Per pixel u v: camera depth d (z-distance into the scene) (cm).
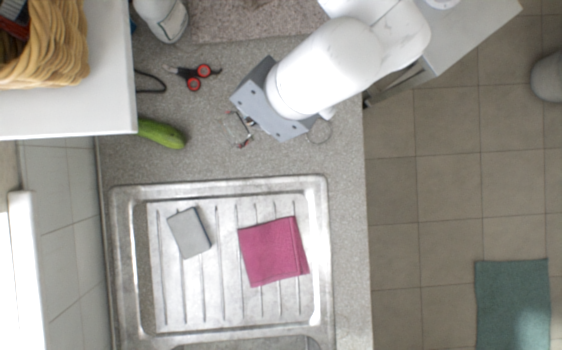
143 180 97.1
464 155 194.9
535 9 192.8
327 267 100.6
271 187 98.8
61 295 76.5
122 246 97.5
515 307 200.2
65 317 77.5
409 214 194.9
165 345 99.5
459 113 193.6
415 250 196.1
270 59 52.4
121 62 38.4
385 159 192.7
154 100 96.2
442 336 199.4
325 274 100.8
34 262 63.5
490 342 200.4
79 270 84.7
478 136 194.7
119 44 38.3
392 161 193.0
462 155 194.8
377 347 197.8
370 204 193.5
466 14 114.5
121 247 97.5
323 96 42.7
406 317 197.8
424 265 196.8
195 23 94.8
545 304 201.0
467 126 194.1
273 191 98.9
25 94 38.0
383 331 197.5
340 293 101.6
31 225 63.2
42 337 64.3
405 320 197.9
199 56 96.3
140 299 98.7
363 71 39.8
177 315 99.9
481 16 114.8
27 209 62.9
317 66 39.7
